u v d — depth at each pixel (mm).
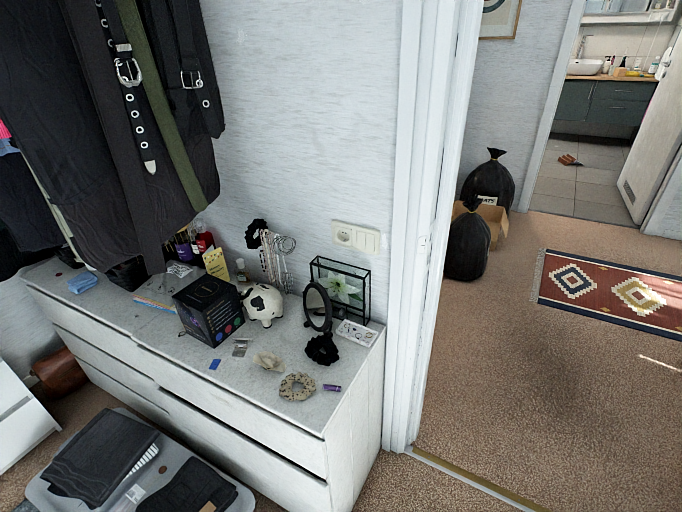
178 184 929
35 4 577
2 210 936
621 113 4171
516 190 3120
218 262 1297
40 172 636
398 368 1237
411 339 1137
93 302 1295
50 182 649
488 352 1947
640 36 4104
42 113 607
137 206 734
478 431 1596
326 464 965
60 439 1646
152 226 767
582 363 1864
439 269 1046
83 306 1280
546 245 2750
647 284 2333
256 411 981
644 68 4224
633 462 1465
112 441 1356
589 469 1450
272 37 846
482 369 1860
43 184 647
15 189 953
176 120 771
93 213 760
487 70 2766
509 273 2492
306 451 960
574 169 3906
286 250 1215
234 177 1152
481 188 2879
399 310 1075
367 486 1433
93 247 769
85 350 1556
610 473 1435
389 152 856
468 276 2394
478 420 1637
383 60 755
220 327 1089
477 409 1681
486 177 2856
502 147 2996
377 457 1523
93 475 1259
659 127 2837
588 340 1986
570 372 1823
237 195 1189
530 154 2924
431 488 1418
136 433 1377
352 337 1088
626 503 1349
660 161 2700
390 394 1315
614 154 4212
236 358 1061
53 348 1947
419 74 724
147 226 762
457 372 1851
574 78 4198
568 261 2567
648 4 3842
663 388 1729
